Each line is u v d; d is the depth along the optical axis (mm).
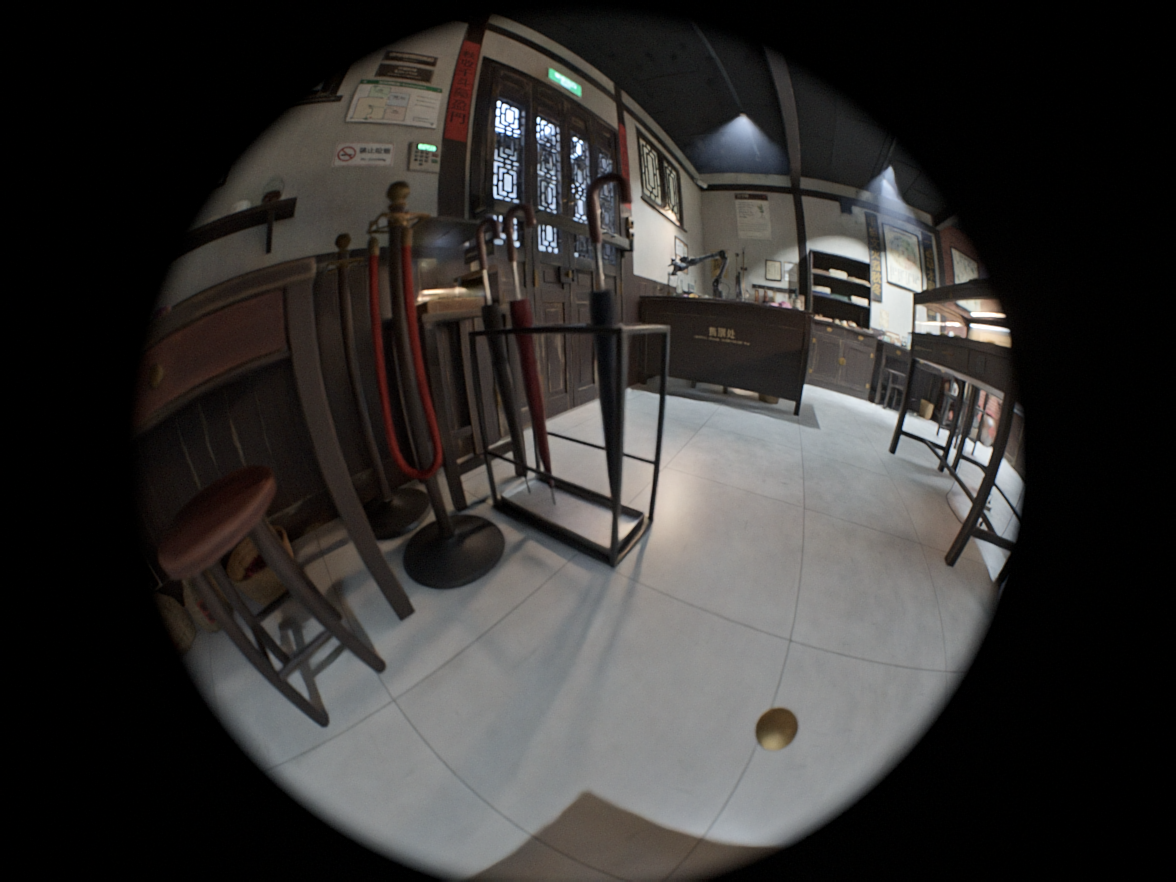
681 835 146
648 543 821
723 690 404
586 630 574
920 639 276
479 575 704
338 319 744
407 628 544
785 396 1847
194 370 153
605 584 694
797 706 317
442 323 1088
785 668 406
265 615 317
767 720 315
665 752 311
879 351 2177
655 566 738
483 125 772
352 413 890
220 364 195
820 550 690
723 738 311
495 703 411
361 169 535
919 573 456
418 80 390
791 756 224
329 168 433
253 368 251
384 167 599
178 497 304
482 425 878
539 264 1383
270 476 294
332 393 805
